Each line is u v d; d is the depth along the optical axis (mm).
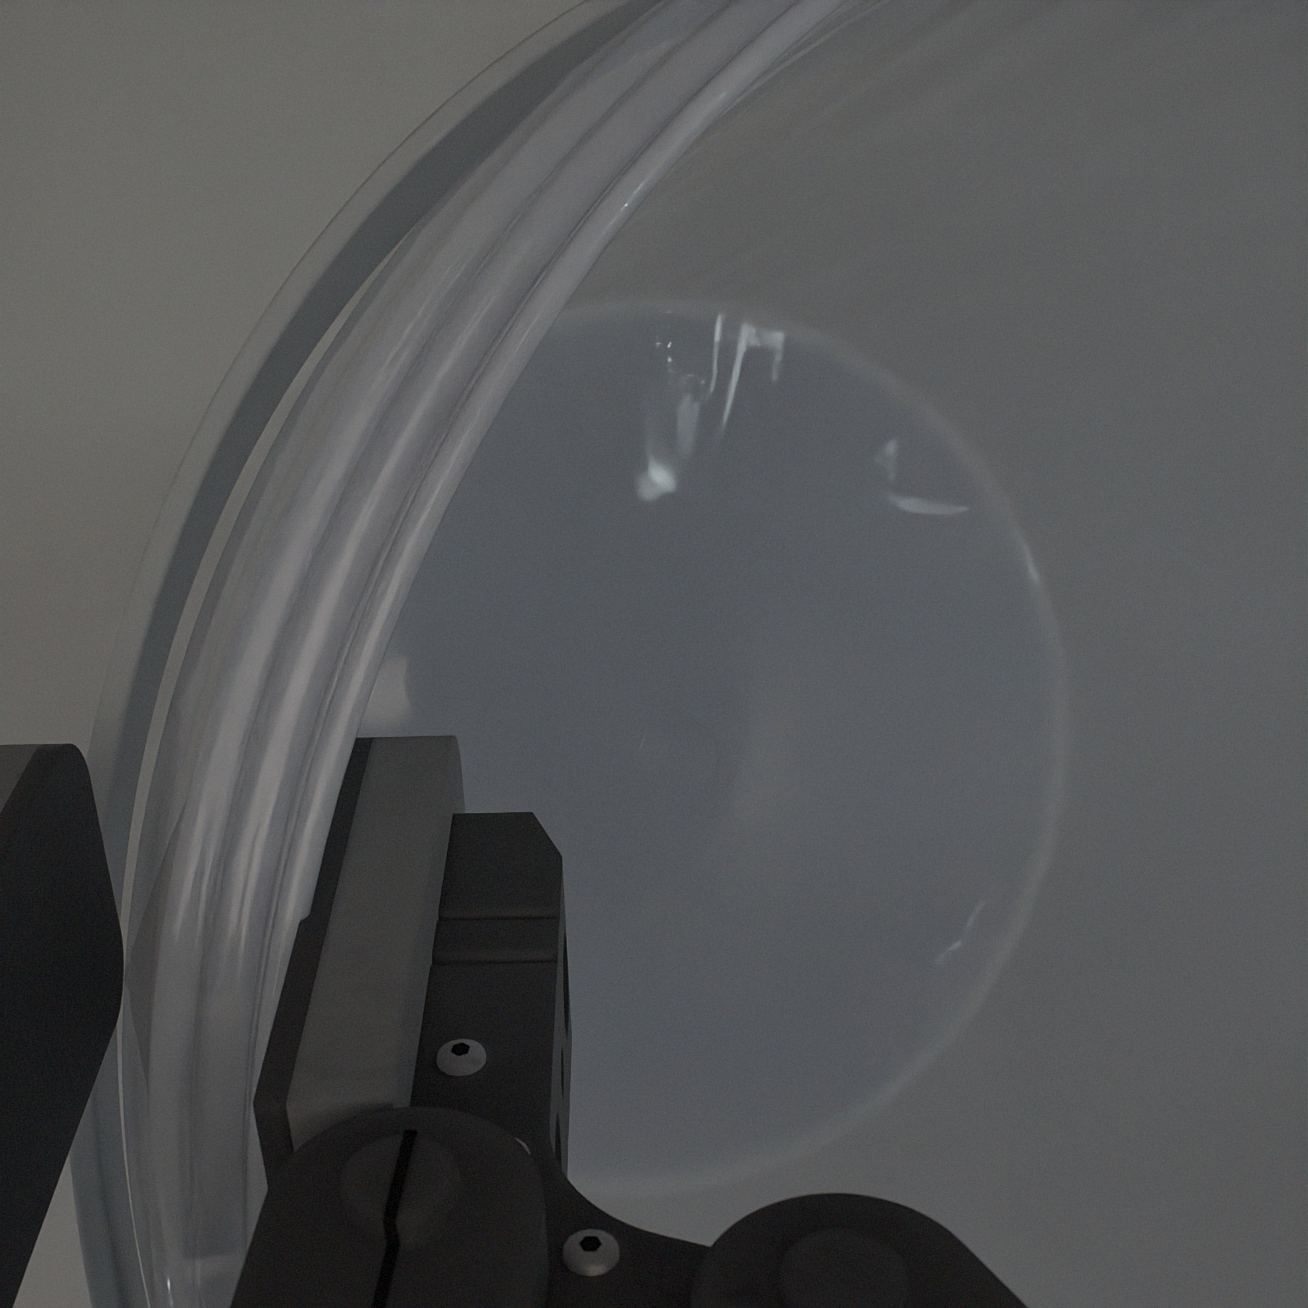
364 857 98
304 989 88
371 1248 71
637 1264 76
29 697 383
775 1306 68
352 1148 76
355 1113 81
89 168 413
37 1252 357
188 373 406
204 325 409
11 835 101
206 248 413
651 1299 75
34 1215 101
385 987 88
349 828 101
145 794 383
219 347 409
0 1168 96
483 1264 70
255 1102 80
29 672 384
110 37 422
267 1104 80
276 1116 81
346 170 424
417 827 101
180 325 408
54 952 107
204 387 406
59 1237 359
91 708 385
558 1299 75
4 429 396
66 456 397
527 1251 71
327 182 422
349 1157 76
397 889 96
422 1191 72
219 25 427
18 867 101
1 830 101
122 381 403
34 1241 101
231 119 422
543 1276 73
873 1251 68
